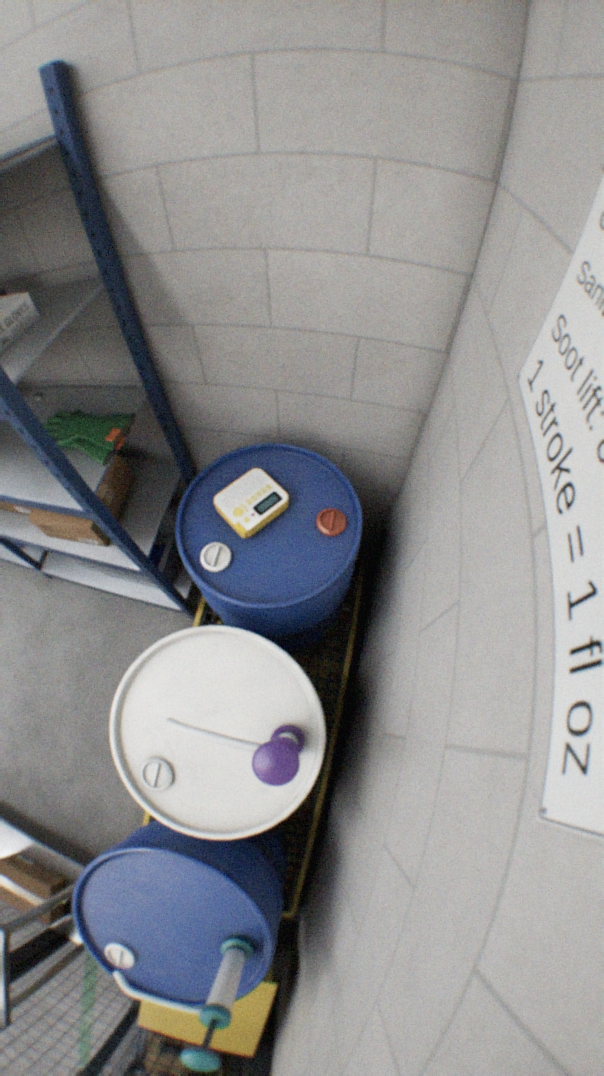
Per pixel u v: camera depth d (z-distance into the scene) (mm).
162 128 392
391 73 269
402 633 836
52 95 265
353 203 507
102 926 503
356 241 576
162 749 723
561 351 277
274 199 523
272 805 669
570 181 201
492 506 440
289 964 901
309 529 955
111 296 719
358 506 956
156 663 811
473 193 428
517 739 264
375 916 403
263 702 772
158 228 595
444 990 159
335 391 947
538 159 248
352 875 625
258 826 634
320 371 897
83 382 1068
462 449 602
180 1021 496
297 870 1111
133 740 730
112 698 1566
